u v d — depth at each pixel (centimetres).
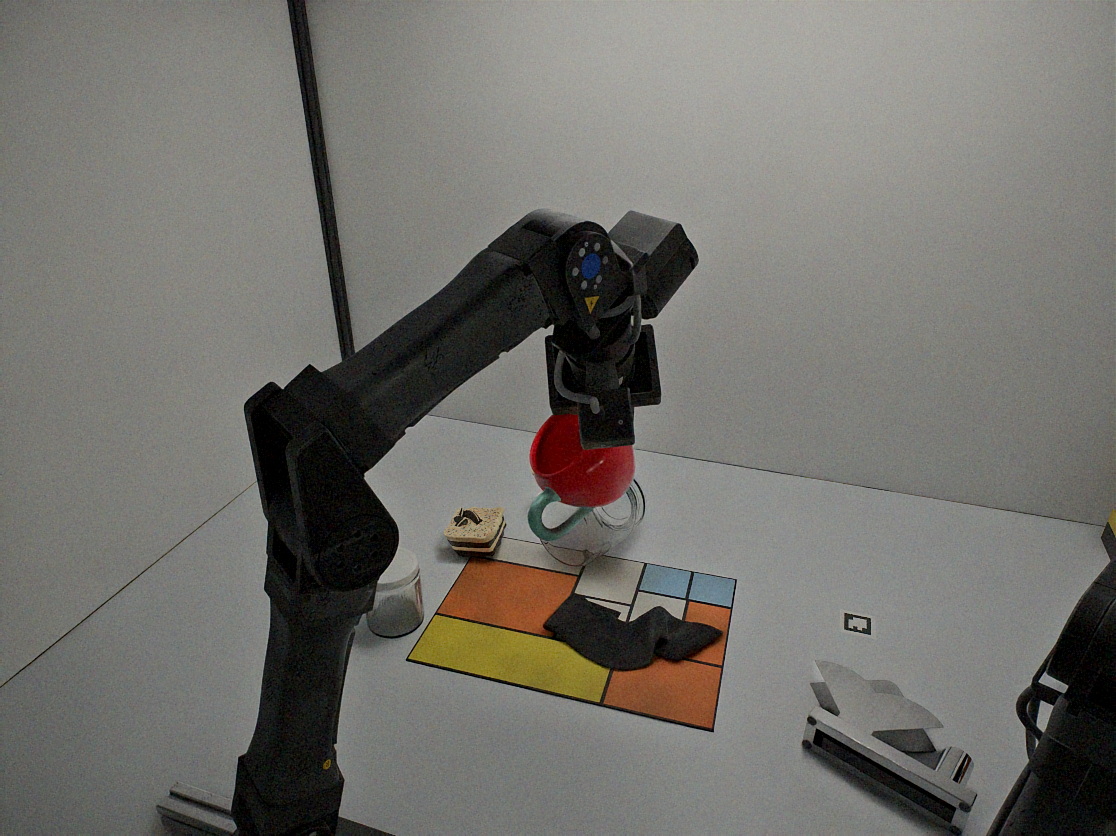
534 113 119.2
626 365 66.0
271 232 126.4
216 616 103.5
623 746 85.3
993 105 99.9
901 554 114.2
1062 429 115.4
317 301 140.9
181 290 110.4
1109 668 45.1
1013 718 88.3
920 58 100.1
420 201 132.2
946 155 104.1
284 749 56.1
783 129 109.1
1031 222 104.5
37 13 85.2
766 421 130.2
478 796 80.1
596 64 113.1
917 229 109.4
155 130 102.1
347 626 54.9
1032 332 110.7
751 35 105.1
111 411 102.2
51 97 88.1
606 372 62.5
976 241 107.7
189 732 87.2
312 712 56.0
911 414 121.7
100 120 94.3
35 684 93.4
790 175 111.5
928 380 118.4
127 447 105.5
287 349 134.8
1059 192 101.9
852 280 115.4
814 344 121.6
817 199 111.8
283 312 132.3
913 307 114.3
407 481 131.9
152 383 107.9
